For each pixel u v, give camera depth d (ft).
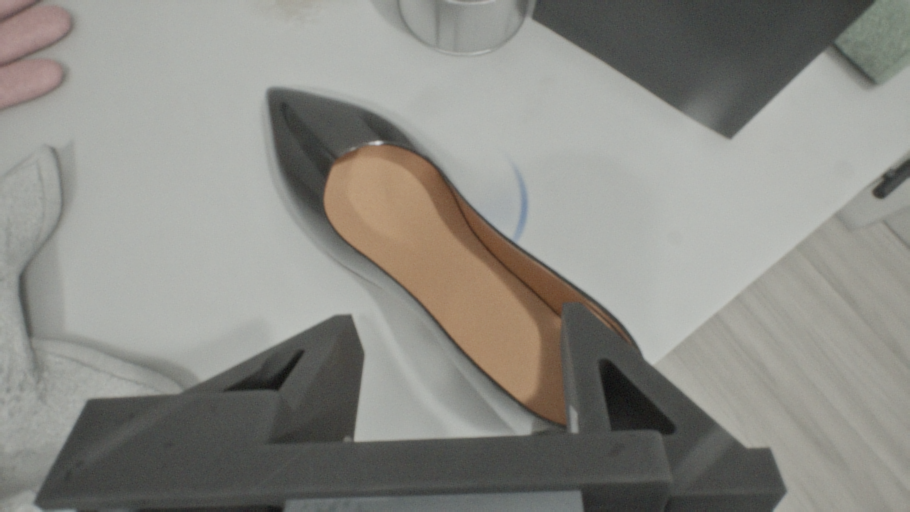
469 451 0.259
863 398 3.965
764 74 0.945
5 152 1.038
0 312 0.859
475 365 0.708
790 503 3.743
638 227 1.060
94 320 0.961
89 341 0.951
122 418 0.286
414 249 0.995
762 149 1.120
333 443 0.267
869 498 3.778
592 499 0.257
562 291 0.808
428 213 1.023
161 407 0.288
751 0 0.850
